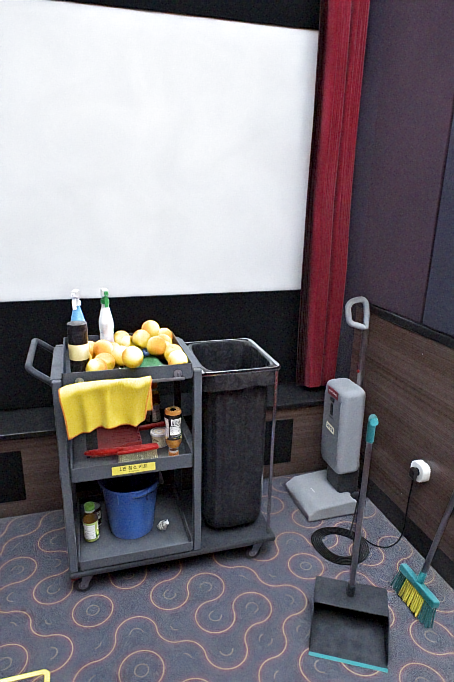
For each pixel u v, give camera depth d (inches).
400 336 89.43
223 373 73.17
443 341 78.46
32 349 72.21
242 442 78.98
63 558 85.70
